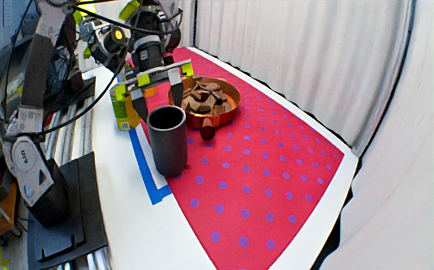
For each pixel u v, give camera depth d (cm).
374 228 12.0
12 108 46.2
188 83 59.2
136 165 33.8
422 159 7.0
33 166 11.6
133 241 22.2
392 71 26.4
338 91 46.8
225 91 60.3
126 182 30.2
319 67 50.4
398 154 14.4
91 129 38.6
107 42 34.6
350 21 35.1
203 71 77.5
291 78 60.9
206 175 34.3
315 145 45.4
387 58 28.7
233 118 50.6
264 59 71.2
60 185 17.9
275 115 54.8
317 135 49.3
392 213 9.5
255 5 65.1
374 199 18.1
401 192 9.5
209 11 91.5
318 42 46.8
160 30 30.4
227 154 39.3
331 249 85.1
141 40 26.4
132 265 19.3
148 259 20.7
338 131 51.6
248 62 80.8
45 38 9.9
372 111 38.6
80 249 15.5
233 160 38.2
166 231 24.7
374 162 26.4
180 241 23.9
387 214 10.6
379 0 23.6
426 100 8.5
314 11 44.5
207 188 32.1
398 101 20.0
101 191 27.3
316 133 50.1
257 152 40.9
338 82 46.0
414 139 10.9
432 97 7.1
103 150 35.2
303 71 57.1
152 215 26.4
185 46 114.6
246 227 26.8
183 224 26.2
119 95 26.8
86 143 31.8
